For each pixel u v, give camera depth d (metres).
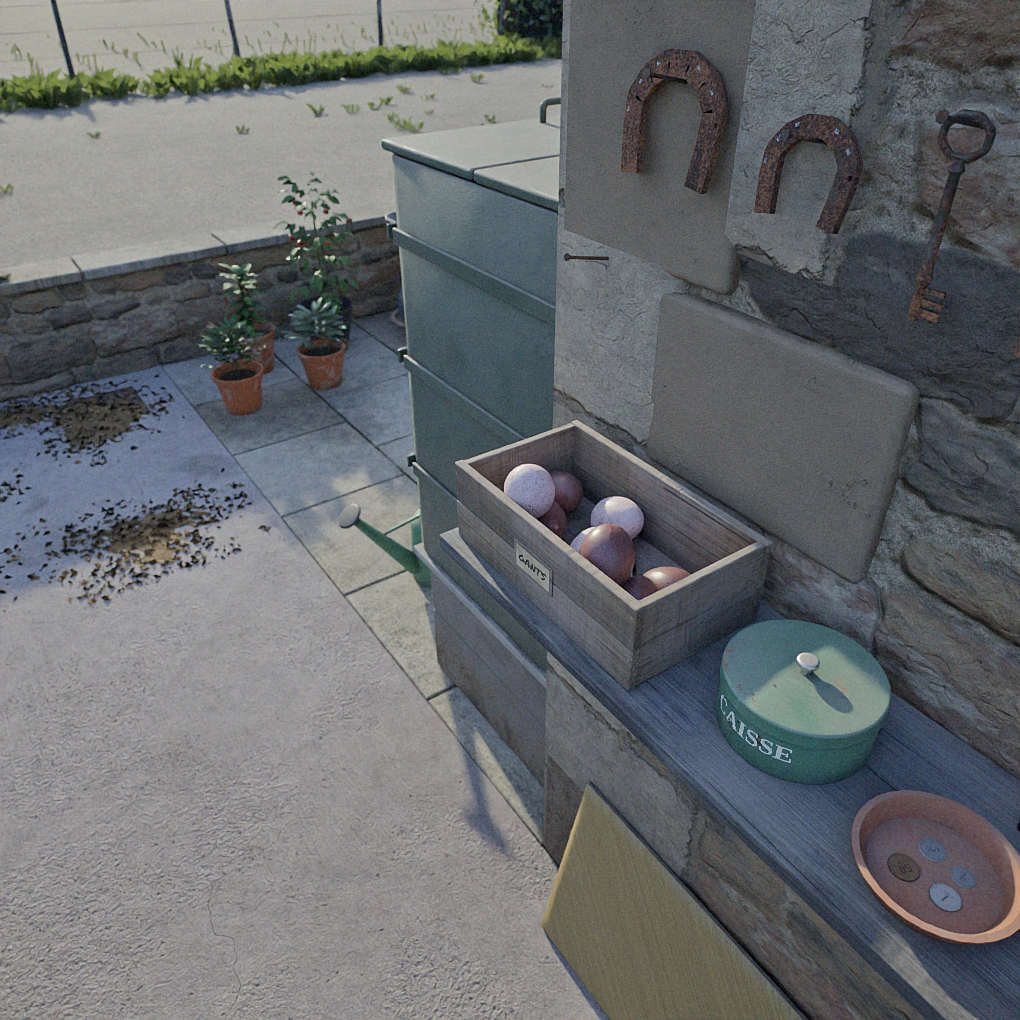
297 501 2.901
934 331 0.687
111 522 2.809
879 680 0.759
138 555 2.639
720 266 0.850
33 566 2.613
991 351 0.653
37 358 3.557
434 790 1.901
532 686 1.771
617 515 0.987
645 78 0.782
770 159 0.739
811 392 0.806
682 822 1.267
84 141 8.486
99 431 3.332
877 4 0.639
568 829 1.635
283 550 2.666
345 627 2.360
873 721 0.719
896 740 0.786
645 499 1.009
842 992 1.093
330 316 3.792
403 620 2.382
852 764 0.739
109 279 3.583
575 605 0.874
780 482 0.878
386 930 1.632
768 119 0.748
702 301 0.898
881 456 0.764
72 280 3.477
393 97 10.703
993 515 0.703
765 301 0.837
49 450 3.220
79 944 1.616
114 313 3.650
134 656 2.274
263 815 1.852
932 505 0.755
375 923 1.644
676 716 0.814
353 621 2.381
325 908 1.671
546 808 1.695
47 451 3.199
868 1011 1.051
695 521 0.944
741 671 0.770
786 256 0.780
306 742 2.020
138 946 1.612
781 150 0.729
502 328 1.369
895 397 0.732
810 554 0.875
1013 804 0.726
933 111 0.645
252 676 2.206
